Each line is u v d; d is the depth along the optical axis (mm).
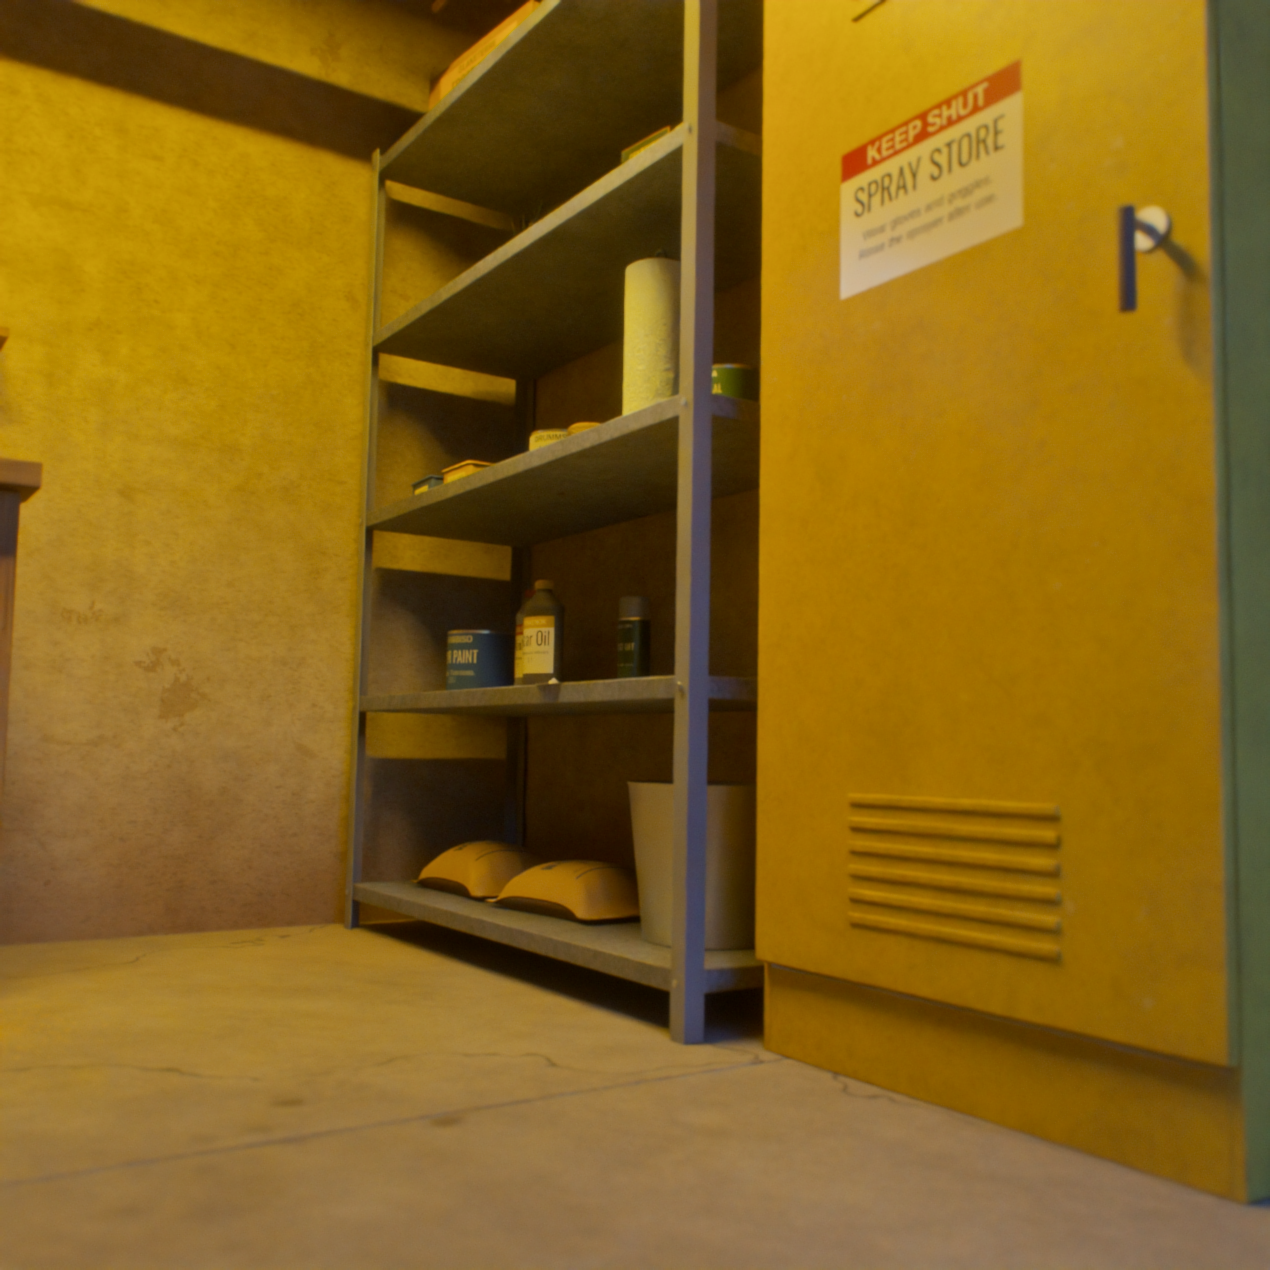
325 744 2920
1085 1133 1319
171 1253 1020
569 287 2526
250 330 2877
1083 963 1311
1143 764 1267
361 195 3051
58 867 2586
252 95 2914
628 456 2150
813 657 1685
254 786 2823
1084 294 1361
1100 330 1341
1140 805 1267
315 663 2919
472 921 2336
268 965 2348
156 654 2719
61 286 2655
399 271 3097
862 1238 1077
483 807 3139
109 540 2678
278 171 2938
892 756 1554
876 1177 1233
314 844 2891
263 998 2044
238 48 2903
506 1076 1586
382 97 3099
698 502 1844
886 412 1600
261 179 2914
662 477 2311
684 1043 1772
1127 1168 1273
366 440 2914
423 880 2764
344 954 2486
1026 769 1386
